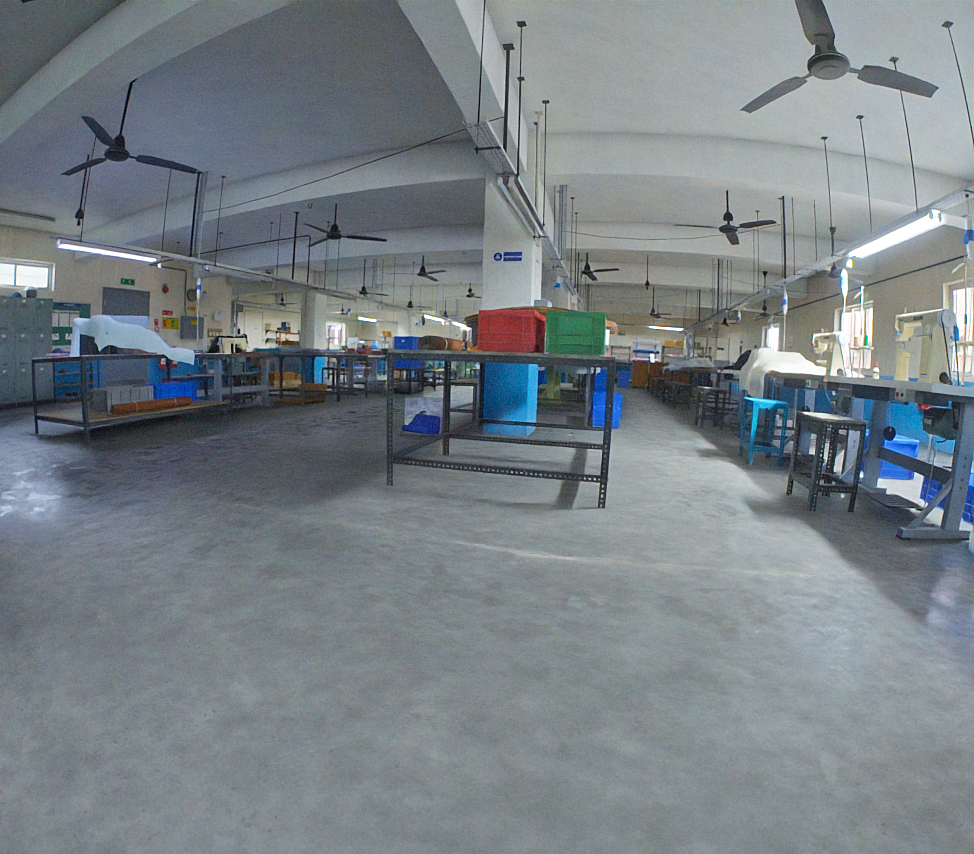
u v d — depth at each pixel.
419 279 11.188
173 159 4.188
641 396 11.384
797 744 0.709
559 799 0.652
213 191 5.285
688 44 2.485
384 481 2.700
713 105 3.230
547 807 0.635
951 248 4.000
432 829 0.583
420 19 1.952
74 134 3.073
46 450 2.816
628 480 2.918
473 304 17.271
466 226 7.624
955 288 4.114
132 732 0.652
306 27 2.410
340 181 4.802
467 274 10.876
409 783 0.677
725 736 0.770
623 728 0.826
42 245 5.624
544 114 3.781
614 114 3.659
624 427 5.452
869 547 1.685
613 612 1.309
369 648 1.087
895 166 3.306
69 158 3.510
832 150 3.472
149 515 1.814
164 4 1.603
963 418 1.592
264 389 6.149
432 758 0.743
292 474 2.734
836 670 0.921
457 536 1.900
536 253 4.450
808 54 2.239
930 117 2.384
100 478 2.275
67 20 1.646
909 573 1.388
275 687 0.890
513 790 0.673
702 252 6.732
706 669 1.005
